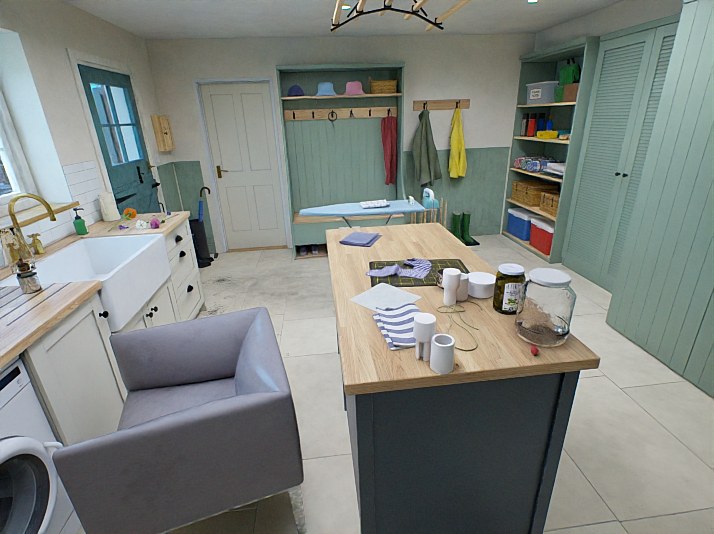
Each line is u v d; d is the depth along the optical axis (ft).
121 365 5.409
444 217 15.192
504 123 15.043
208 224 15.121
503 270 4.184
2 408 4.029
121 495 3.769
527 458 4.118
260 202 15.472
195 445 3.867
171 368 5.394
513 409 3.822
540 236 13.893
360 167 14.970
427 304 4.617
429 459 3.948
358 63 12.838
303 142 14.372
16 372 4.225
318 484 5.642
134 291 6.628
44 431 4.589
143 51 12.459
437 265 5.764
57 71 8.113
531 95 14.109
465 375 3.408
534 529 4.543
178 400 5.084
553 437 3.986
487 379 3.456
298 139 14.311
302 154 14.530
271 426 4.114
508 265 4.318
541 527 4.545
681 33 7.066
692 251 7.162
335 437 6.458
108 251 8.004
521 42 14.014
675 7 8.659
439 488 4.133
